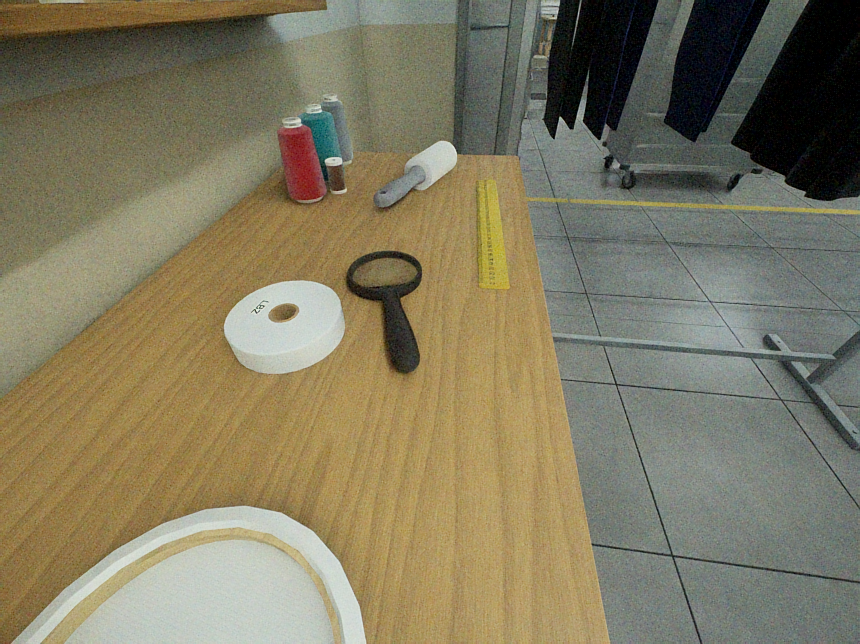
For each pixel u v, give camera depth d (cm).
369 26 110.7
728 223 241.4
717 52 72.8
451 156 62.0
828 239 223.9
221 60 52.9
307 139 51.5
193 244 47.8
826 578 95.4
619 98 84.1
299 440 26.3
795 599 92.0
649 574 96.5
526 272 41.8
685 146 258.8
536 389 29.3
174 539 20.5
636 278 196.6
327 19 87.2
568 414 133.6
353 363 31.8
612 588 94.3
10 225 30.1
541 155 349.7
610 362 152.1
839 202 262.5
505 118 92.1
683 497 111.0
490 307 37.2
